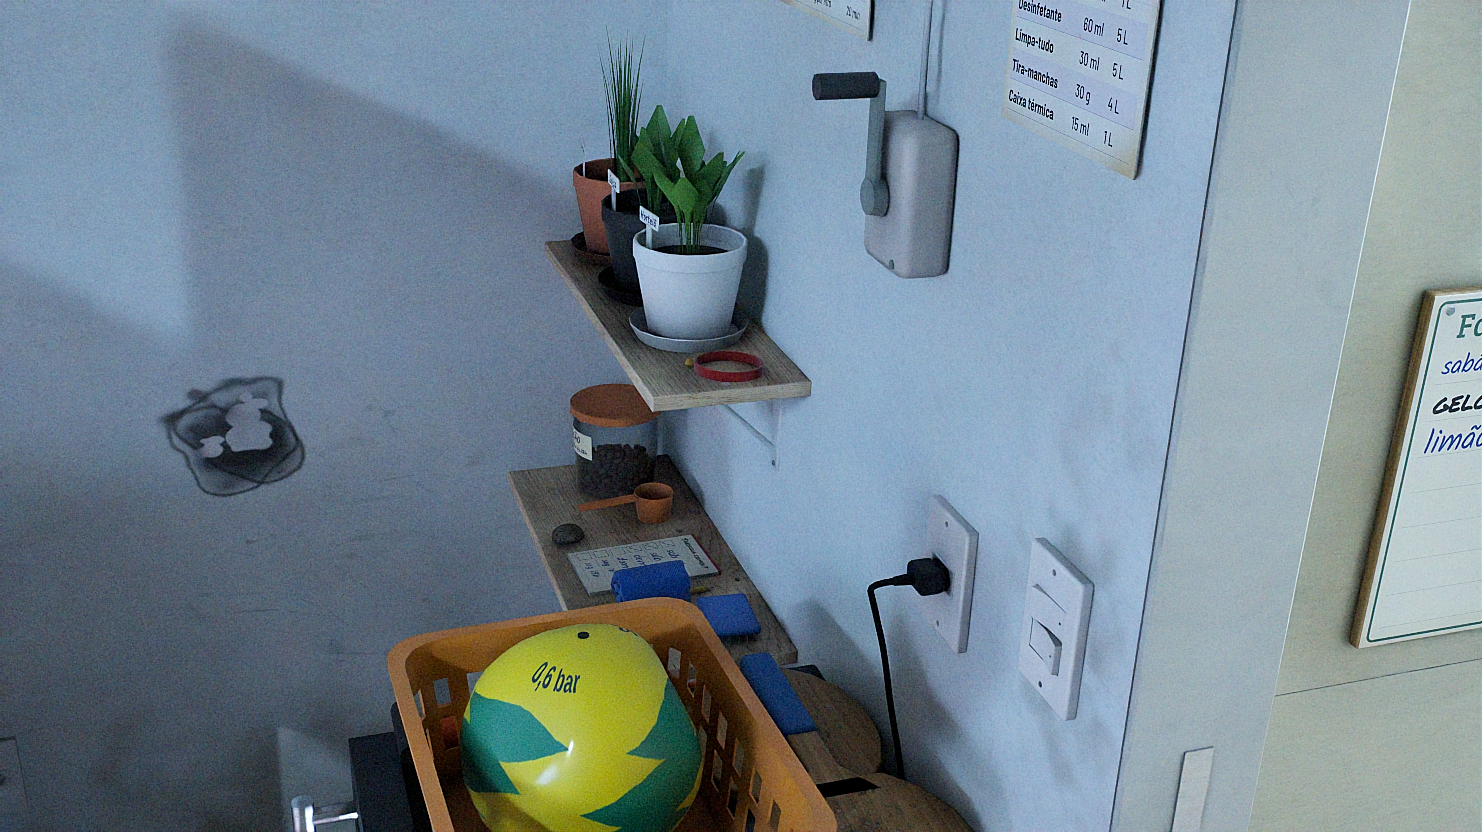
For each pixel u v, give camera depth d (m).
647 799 1.265
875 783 1.436
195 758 2.271
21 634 2.115
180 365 2.040
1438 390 1.149
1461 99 1.067
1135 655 1.093
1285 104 0.942
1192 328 0.988
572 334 2.198
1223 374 1.008
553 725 1.262
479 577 2.302
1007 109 1.176
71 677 2.162
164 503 2.106
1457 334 1.133
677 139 1.871
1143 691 1.096
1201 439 1.023
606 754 1.249
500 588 2.321
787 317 1.723
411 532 2.239
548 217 2.120
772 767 1.292
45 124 1.876
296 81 1.948
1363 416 1.152
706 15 1.898
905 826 1.378
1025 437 1.216
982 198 1.246
